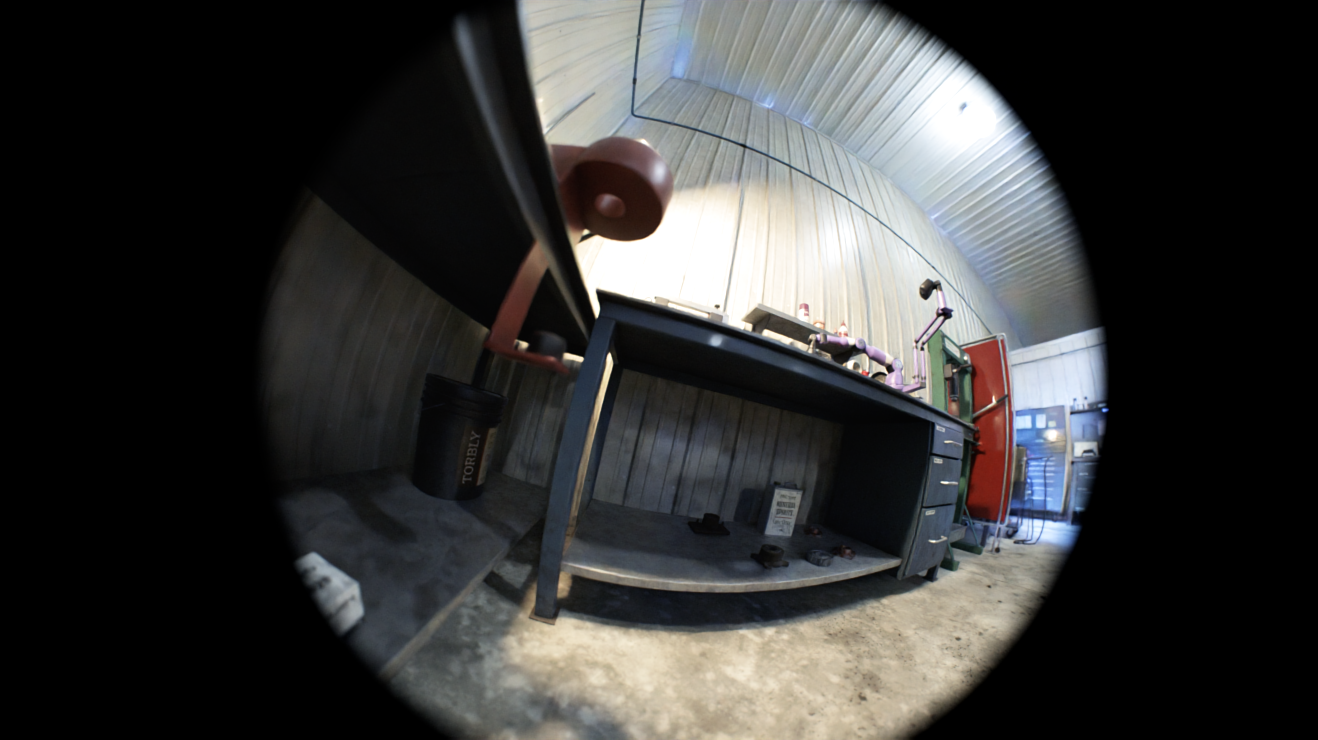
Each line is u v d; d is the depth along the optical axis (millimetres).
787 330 1330
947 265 2413
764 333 1433
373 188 195
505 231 370
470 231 368
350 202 190
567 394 1170
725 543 849
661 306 595
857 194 2067
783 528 986
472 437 601
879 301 1745
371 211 252
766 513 1017
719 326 623
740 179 1645
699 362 977
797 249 1627
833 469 1380
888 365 993
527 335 1081
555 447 1116
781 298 1506
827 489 1351
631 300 586
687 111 1794
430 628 157
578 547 589
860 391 714
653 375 1181
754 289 1475
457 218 325
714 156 1672
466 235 381
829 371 698
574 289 571
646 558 632
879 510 911
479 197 279
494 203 296
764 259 1515
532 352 302
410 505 396
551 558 471
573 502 1069
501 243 410
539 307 742
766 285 1500
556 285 469
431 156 179
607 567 532
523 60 95
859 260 1735
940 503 723
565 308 585
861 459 1138
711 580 567
